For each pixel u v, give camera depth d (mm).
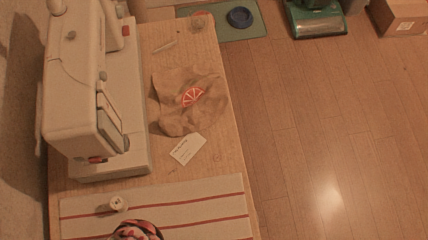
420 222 1416
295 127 1601
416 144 1574
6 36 656
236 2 1906
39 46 839
